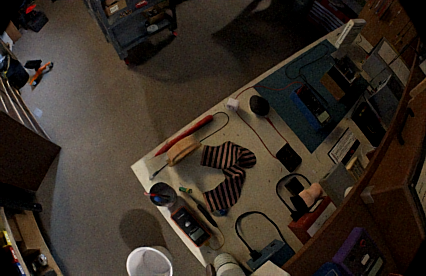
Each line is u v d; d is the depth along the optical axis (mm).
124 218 1340
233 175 661
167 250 1270
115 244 1274
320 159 690
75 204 1342
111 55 1779
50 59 1789
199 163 673
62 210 1315
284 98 758
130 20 1498
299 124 727
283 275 220
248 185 656
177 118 1587
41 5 2274
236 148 663
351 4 1696
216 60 1773
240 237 569
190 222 590
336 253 245
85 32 1907
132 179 1431
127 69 1724
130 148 1501
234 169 669
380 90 683
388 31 752
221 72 1732
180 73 1717
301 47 1890
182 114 1599
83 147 1487
